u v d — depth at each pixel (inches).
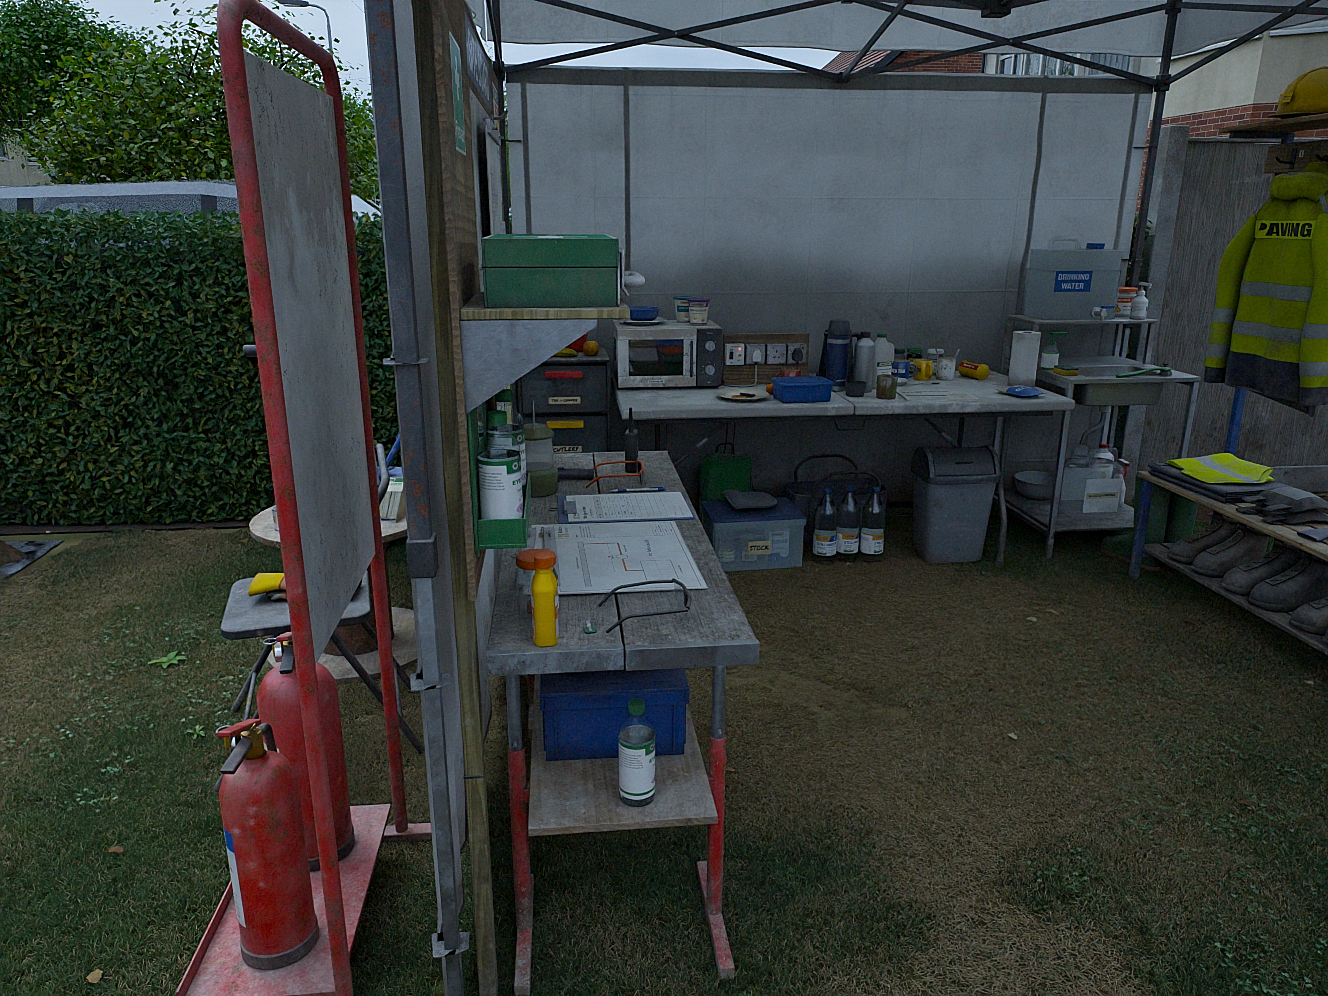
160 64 340.51
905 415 147.82
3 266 159.75
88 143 343.81
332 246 68.14
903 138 164.77
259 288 50.86
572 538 81.63
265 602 99.66
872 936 76.95
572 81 156.25
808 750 104.23
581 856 85.95
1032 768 101.00
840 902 80.52
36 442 169.81
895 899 81.09
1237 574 132.48
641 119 158.95
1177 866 85.84
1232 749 103.22
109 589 147.04
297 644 56.99
